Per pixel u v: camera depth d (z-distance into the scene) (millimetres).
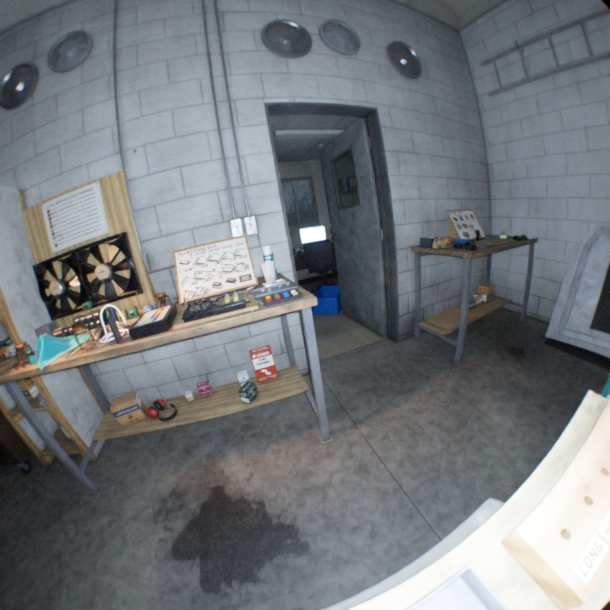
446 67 1417
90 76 789
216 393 1478
